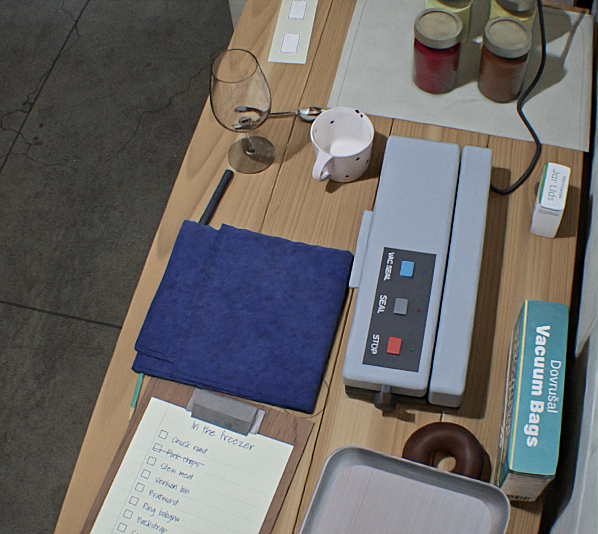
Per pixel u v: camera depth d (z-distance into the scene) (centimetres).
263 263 122.0
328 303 118.3
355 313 111.5
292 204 128.3
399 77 138.4
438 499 88.3
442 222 116.7
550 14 143.7
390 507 88.3
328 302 118.4
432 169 120.8
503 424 105.4
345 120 128.4
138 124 248.0
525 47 123.7
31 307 221.9
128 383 116.6
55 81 259.3
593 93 143.0
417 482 89.4
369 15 145.6
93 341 216.0
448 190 119.0
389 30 143.6
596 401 94.8
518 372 99.6
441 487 88.9
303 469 109.3
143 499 108.3
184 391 115.2
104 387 116.5
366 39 142.9
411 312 110.6
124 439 112.5
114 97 253.9
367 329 110.0
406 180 120.3
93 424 114.1
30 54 266.2
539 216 118.6
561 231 123.0
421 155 122.1
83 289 223.3
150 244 228.3
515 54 124.1
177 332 118.3
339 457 90.7
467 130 132.5
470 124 133.1
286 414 112.7
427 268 113.4
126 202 235.3
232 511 106.8
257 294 119.7
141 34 265.8
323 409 112.9
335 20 145.7
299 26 145.4
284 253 122.5
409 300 111.4
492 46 124.4
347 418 112.1
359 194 128.3
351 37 143.3
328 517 88.3
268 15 147.4
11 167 244.5
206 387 114.7
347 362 108.2
